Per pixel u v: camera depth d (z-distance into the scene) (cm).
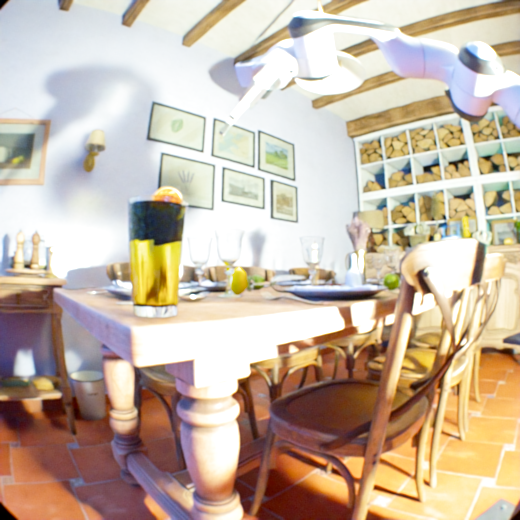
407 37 54.6
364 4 171.3
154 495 70.0
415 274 47.2
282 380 140.3
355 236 145.9
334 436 62.3
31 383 121.6
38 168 144.3
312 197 316.5
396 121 325.7
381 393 54.4
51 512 58.9
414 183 322.5
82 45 155.6
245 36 220.8
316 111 333.7
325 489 95.0
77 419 137.4
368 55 237.4
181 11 182.4
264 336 43.5
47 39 135.9
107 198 177.2
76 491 76.2
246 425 157.6
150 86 196.3
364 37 212.3
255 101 60.9
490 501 61.4
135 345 31.1
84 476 87.6
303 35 57.9
